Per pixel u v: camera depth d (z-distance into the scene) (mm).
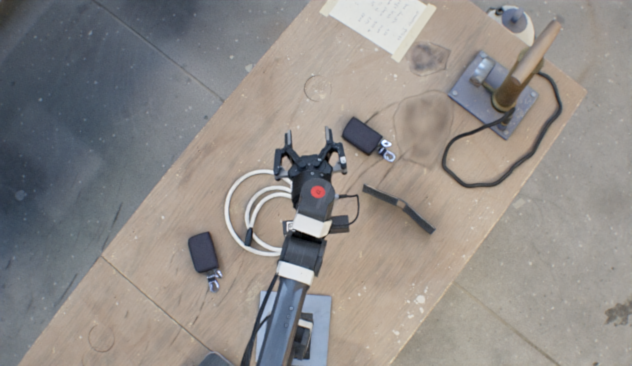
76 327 1649
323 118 1724
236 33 2718
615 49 2687
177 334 1643
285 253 1293
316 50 1753
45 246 2593
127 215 2607
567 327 2510
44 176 2638
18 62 2720
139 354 1636
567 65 2677
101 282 1666
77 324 1650
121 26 2734
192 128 2658
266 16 2728
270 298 1646
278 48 1756
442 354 2505
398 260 1664
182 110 2670
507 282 2543
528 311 2524
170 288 1662
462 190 1689
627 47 2688
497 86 1718
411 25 1759
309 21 1766
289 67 1747
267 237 1678
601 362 2485
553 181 2602
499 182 1682
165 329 1646
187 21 2731
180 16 2736
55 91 2695
